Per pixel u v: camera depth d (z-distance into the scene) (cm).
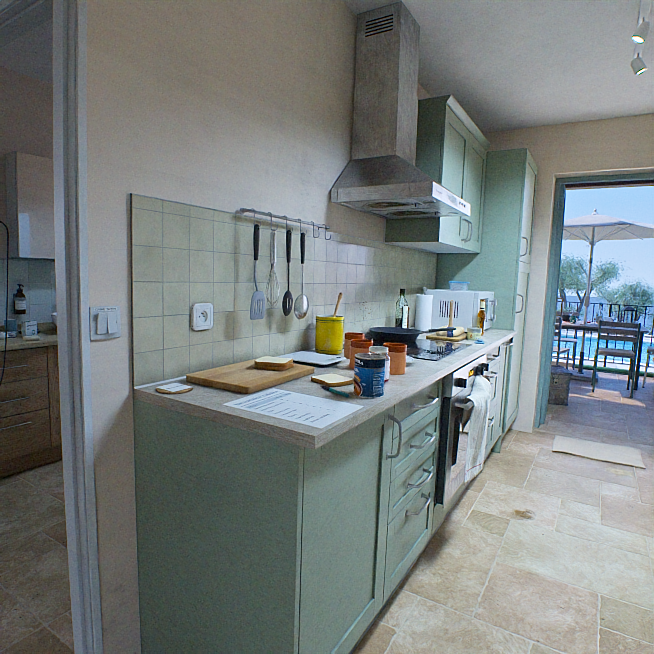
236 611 110.3
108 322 116.0
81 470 114.9
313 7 181.3
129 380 124.5
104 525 121.3
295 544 98.5
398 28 199.0
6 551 189.7
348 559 123.7
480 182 309.3
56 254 113.2
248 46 151.9
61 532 206.5
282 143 172.5
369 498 132.2
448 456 185.5
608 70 251.9
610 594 176.3
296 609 100.7
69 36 103.7
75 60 103.6
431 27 218.2
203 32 135.0
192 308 139.8
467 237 275.1
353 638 129.8
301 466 97.3
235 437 105.5
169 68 126.1
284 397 121.5
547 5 195.0
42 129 296.3
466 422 202.1
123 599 128.3
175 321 135.2
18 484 250.4
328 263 207.2
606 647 149.3
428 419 171.3
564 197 391.1
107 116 111.9
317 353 182.8
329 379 139.4
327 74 194.5
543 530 223.5
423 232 244.2
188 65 131.5
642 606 169.4
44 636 145.9
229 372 140.2
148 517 126.3
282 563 100.9
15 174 272.8
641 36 193.6
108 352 118.3
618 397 499.5
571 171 341.3
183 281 136.5
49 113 299.0
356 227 229.2
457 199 209.0
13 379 253.1
